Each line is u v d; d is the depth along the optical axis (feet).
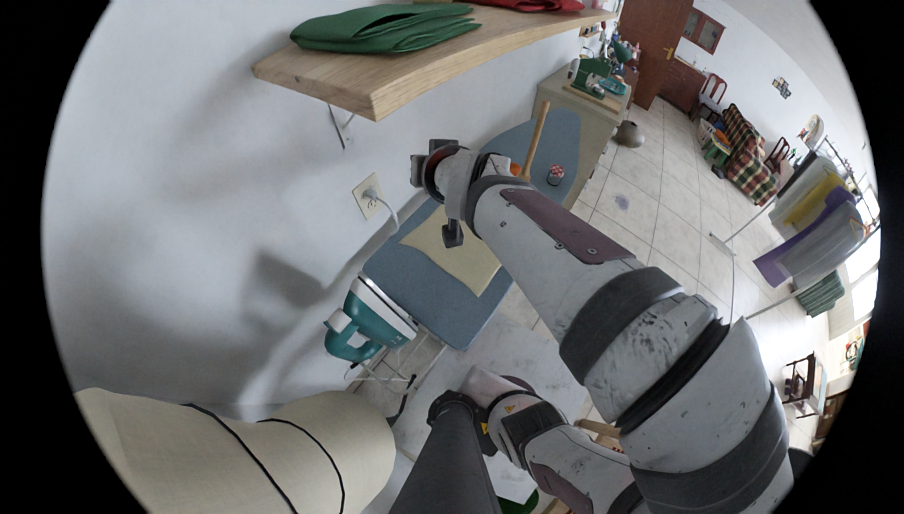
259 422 0.622
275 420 0.710
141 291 0.510
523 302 4.651
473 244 2.092
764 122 6.241
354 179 1.612
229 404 1.246
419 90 0.471
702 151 7.905
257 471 0.277
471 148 2.849
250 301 1.244
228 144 0.758
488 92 2.430
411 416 1.605
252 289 1.230
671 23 5.338
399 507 0.182
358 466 0.752
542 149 2.748
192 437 0.188
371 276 1.934
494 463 1.398
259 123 0.847
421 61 0.454
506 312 4.554
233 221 0.952
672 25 5.372
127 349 0.396
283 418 0.756
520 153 2.695
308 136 1.129
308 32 0.542
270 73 0.567
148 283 0.549
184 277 0.758
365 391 3.727
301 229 1.414
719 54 6.292
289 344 1.778
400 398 3.703
